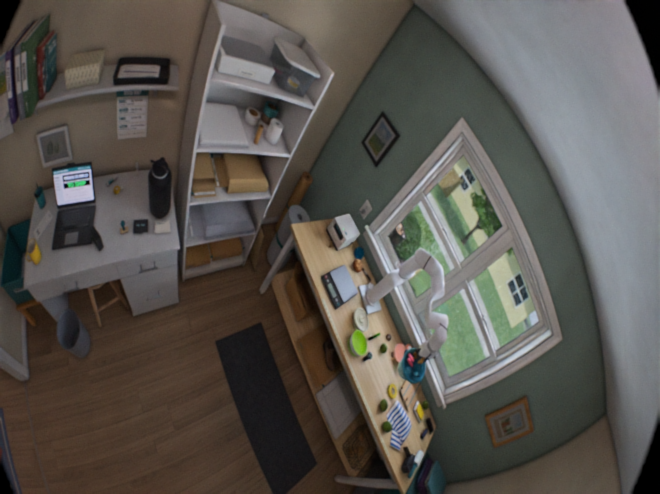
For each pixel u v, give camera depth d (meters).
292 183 2.346
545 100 0.476
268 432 1.614
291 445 1.665
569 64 0.222
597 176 0.299
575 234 0.697
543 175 0.844
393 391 1.458
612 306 0.344
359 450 1.715
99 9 0.331
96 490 0.535
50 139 0.447
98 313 1.105
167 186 1.000
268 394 1.773
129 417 0.997
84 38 0.353
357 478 1.514
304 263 1.536
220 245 1.931
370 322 1.642
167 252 1.110
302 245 1.568
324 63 1.088
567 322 0.767
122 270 0.931
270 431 1.627
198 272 1.777
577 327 0.701
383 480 1.302
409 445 1.315
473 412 1.314
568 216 0.732
